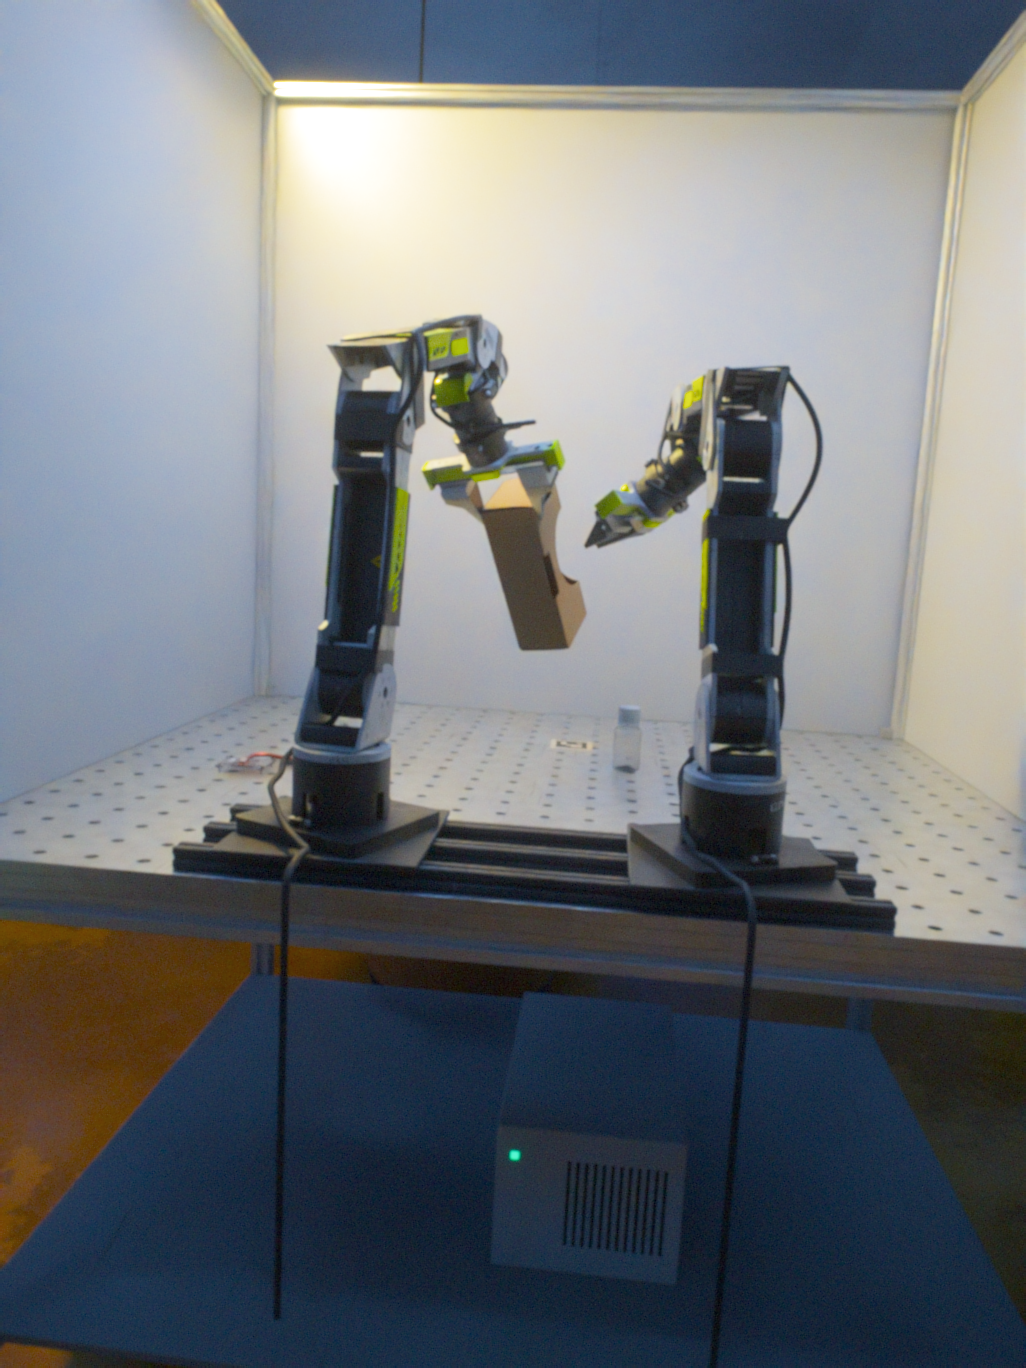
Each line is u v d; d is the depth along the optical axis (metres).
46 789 1.147
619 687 1.797
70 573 1.192
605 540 1.302
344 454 0.961
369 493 0.989
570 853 0.948
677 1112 1.188
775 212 1.663
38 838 0.973
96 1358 1.284
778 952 0.852
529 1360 1.036
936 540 1.637
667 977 0.876
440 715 1.741
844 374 1.687
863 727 1.764
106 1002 2.224
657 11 4.113
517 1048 1.317
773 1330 1.093
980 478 1.457
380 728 0.959
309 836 0.897
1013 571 1.315
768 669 0.910
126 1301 1.086
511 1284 1.140
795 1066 1.655
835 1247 1.228
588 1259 1.156
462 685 1.824
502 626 1.802
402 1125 1.433
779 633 1.756
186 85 1.411
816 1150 1.426
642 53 4.456
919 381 1.677
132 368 1.309
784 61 4.678
